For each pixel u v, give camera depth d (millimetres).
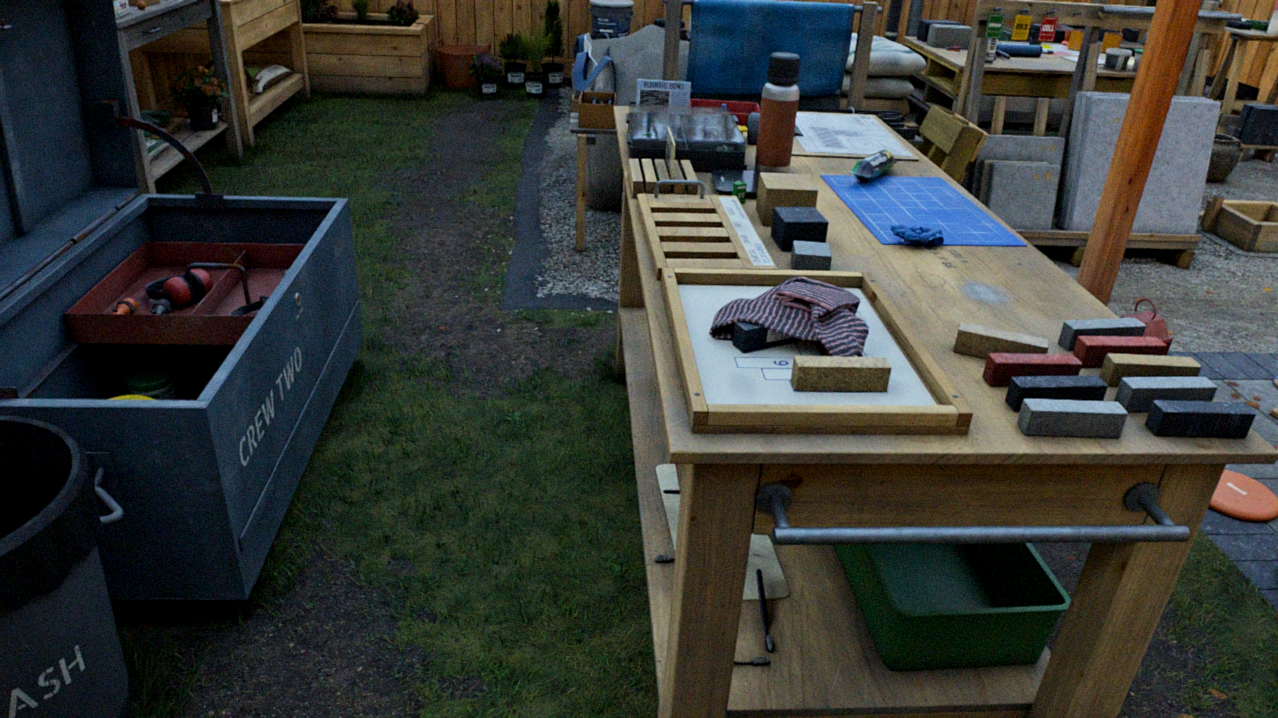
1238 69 6006
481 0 6705
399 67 6233
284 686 1814
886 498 1204
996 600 1768
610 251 3965
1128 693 1897
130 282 2602
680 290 1500
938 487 1200
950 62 4232
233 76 4837
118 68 2528
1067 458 1147
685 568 1241
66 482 1426
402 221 4179
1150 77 2730
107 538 1805
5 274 2108
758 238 1699
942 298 1554
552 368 3022
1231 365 3284
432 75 6759
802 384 1217
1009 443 1156
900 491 1200
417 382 2900
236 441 1835
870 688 1565
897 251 1743
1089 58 3977
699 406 1135
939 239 1763
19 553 1313
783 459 1120
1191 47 4064
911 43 4723
